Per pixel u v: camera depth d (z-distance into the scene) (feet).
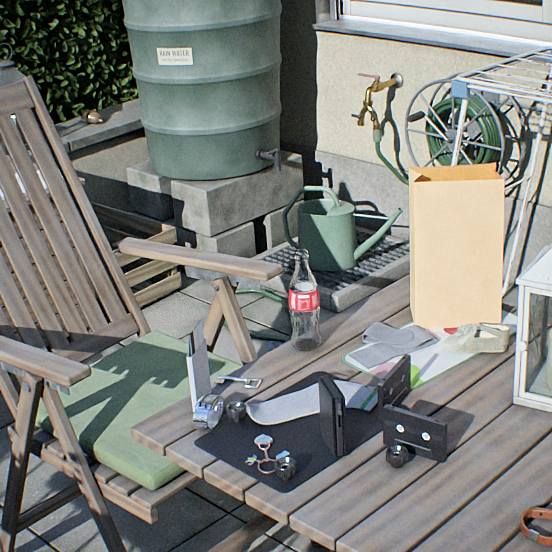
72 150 12.369
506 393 5.113
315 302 5.551
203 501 8.314
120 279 7.773
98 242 7.768
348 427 4.928
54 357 6.024
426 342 5.631
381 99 12.127
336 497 4.436
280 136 13.603
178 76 11.337
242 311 11.460
